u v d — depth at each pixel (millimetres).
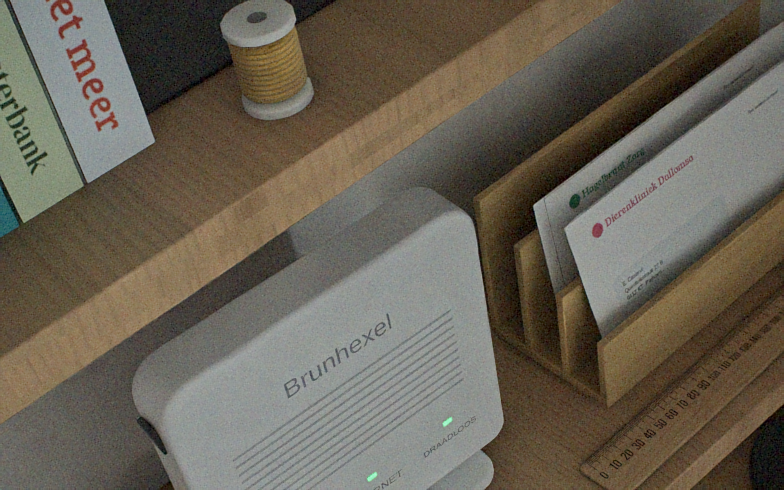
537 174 778
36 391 390
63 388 704
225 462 624
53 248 407
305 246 778
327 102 437
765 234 807
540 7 459
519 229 793
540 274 776
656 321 767
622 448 754
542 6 460
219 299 751
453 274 660
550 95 866
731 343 796
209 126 439
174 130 440
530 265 764
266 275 767
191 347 599
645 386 788
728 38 846
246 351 595
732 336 800
